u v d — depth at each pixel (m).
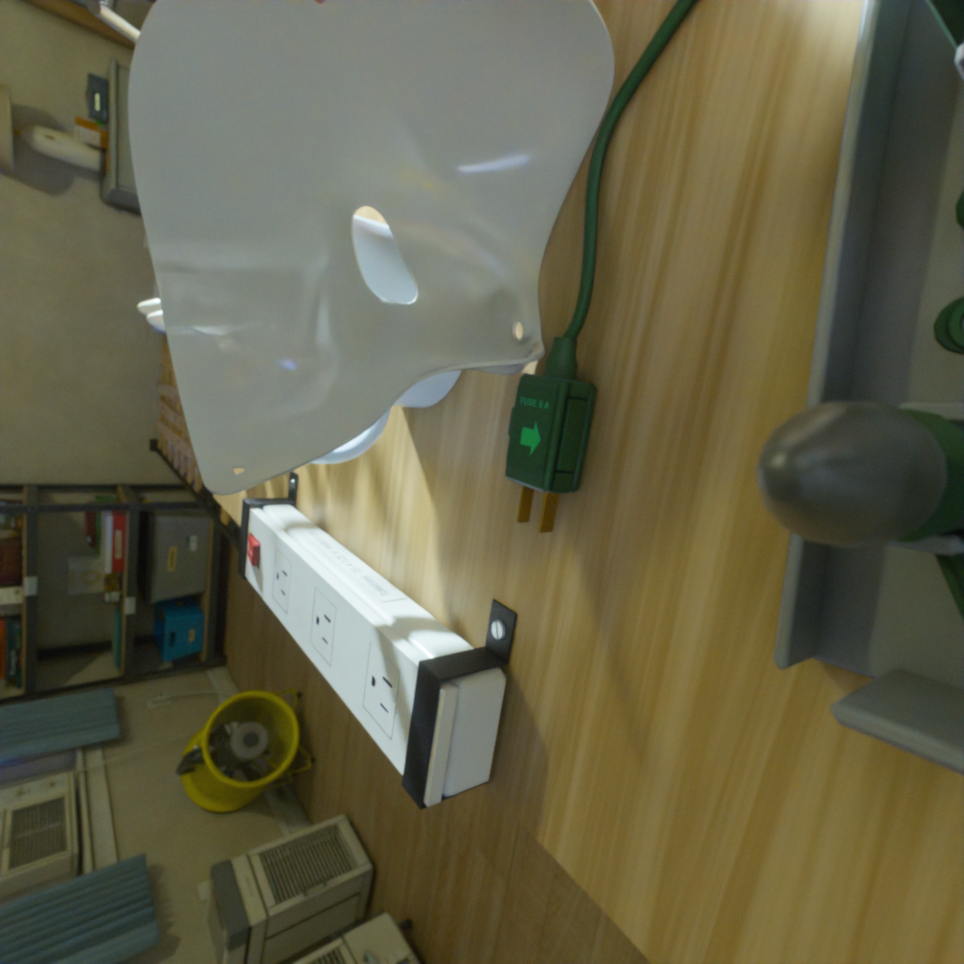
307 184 0.198
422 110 0.199
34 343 2.869
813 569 0.136
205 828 2.282
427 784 0.229
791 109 0.152
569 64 0.192
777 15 0.155
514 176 0.213
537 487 0.202
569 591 0.215
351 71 0.185
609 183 0.200
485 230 0.219
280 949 1.758
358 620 0.277
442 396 0.278
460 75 0.194
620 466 0.197
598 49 0.187
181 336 0.191
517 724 0.238
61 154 2.600
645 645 0.188
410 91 0.195
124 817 2.281
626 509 0.195
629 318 0.193
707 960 0.171
